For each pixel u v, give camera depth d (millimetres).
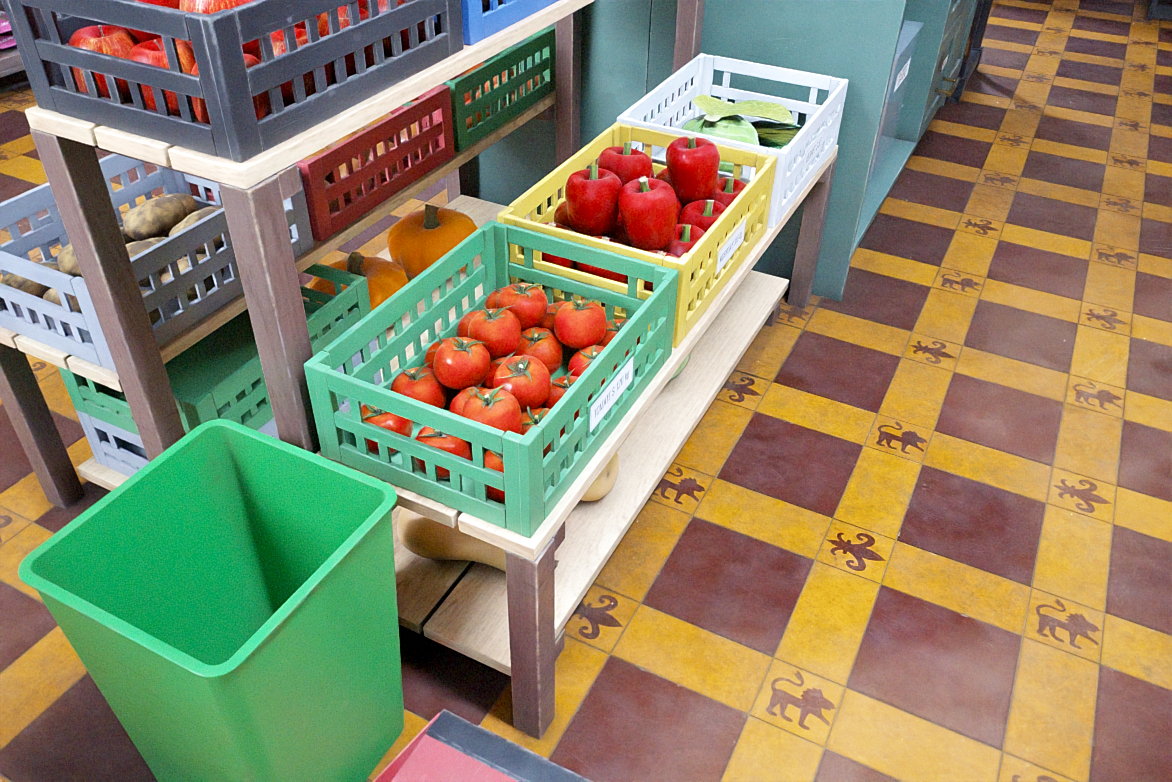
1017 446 1645
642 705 1222
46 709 1202
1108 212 2367
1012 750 1181
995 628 1331
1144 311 2002
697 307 1285
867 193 2162
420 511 1025
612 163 1334
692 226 1335
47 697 1215
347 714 1023
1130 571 1420
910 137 2399
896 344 1886
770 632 1318
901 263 2145
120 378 1171
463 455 1019
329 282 1737
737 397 1740
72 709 1202
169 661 796
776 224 1533
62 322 1191
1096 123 2835
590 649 1290
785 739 1187
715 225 1257
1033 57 3310
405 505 1032
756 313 1859
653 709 1218
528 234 1233
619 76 1961
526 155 2179
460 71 1123
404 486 1030
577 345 1158
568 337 1154
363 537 911
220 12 803
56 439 1428
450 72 1105
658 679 1254
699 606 1352
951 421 1696
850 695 1240
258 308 960
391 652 1072
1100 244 2233
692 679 1255
